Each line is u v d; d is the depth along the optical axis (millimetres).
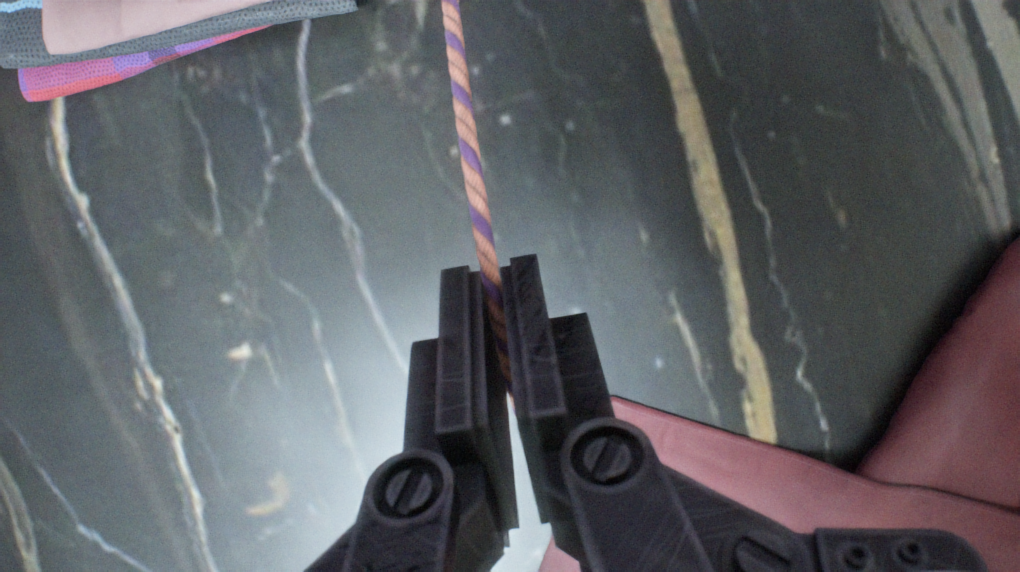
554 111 258
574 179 261
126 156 258
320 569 73
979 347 257
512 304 100
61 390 268
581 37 256
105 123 257
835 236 265
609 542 66
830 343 269
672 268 265
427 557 67
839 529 70
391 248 263
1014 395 268
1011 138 261
